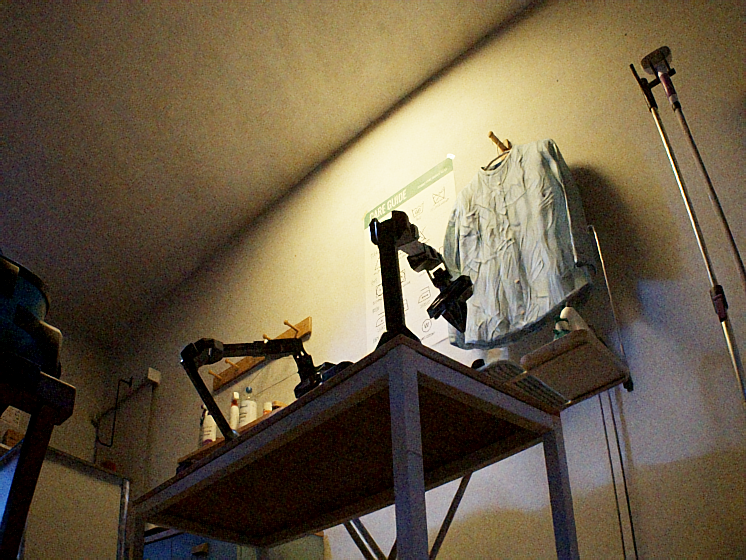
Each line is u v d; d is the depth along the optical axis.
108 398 4.292
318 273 2.956
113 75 2.703
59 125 2.887
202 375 3.399
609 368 1.491
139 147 3.074
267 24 2.597
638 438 1.652
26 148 2.971
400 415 0.957
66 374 4.184
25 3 2.313
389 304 1.411
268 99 2.922
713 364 1.566
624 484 1.509
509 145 2.383
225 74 2.783
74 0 2.357
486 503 1.923
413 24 2.653
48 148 2.995
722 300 1.473
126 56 2.632
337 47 2.724
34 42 2.480
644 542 1.529
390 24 2.647
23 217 3.382
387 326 1.395
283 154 3.208
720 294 1.468
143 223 3.529
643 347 1.737
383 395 1.150
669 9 2.050
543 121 2.308
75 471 1.860
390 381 0.998
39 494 1.720
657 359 1.693
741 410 1.465
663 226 1.817
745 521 1.354
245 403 2.792
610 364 1.475
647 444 1.627
